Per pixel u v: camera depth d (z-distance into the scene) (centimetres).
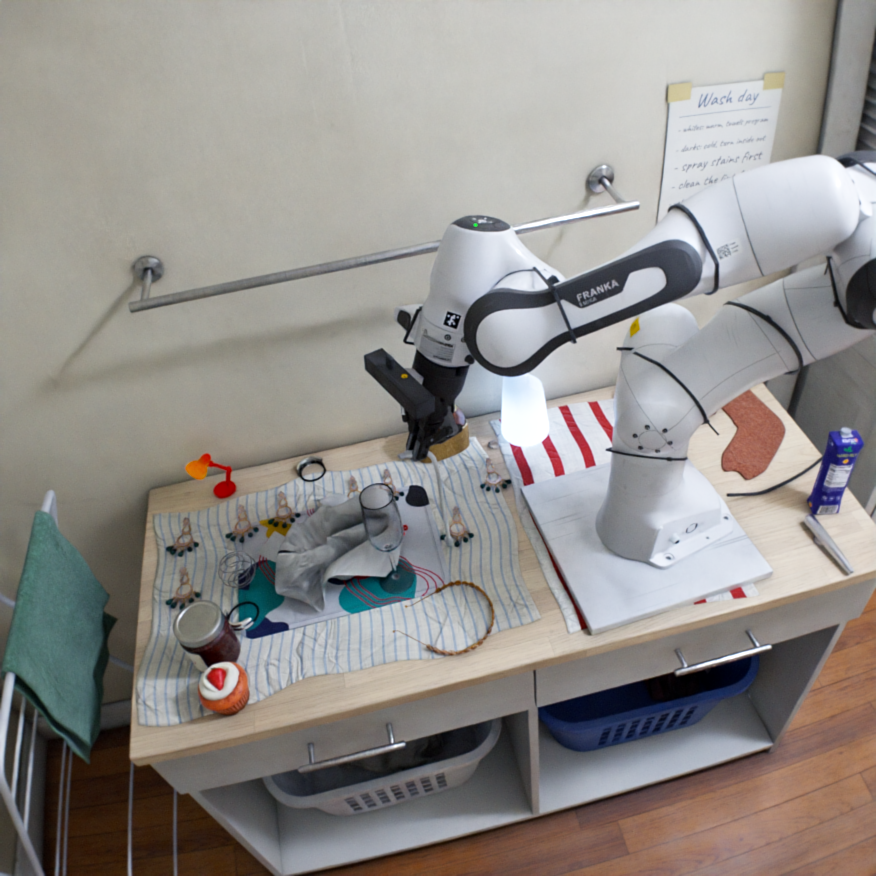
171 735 108.2
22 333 117.0
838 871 155.1
